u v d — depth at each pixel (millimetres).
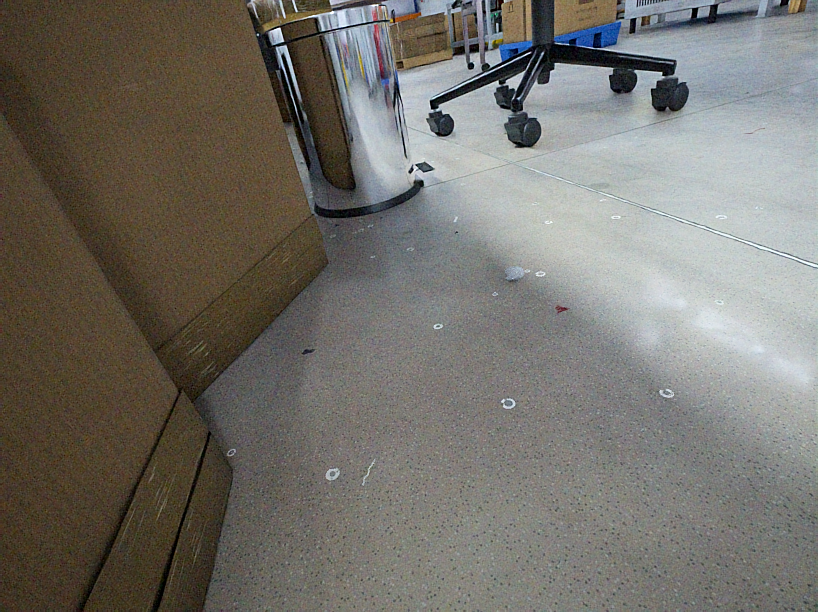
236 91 506
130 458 241
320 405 419
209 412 443
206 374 477
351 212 900
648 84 1536
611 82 1487
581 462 312
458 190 916
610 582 244
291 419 410
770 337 380
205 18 461
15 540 164
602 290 493
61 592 179
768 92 1110
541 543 269
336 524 308
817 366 343
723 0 3010
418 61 6300
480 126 1479
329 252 757
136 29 388
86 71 350
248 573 290
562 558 259
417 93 2927
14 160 209
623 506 279
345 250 751
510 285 542
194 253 456
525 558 264
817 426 300
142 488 241
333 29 729
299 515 320
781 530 249
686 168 767
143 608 219
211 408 448
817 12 2404
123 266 385
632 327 428
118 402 242
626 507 278
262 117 552
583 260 560
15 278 192
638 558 251
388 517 305
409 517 301
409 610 252
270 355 512
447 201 868
